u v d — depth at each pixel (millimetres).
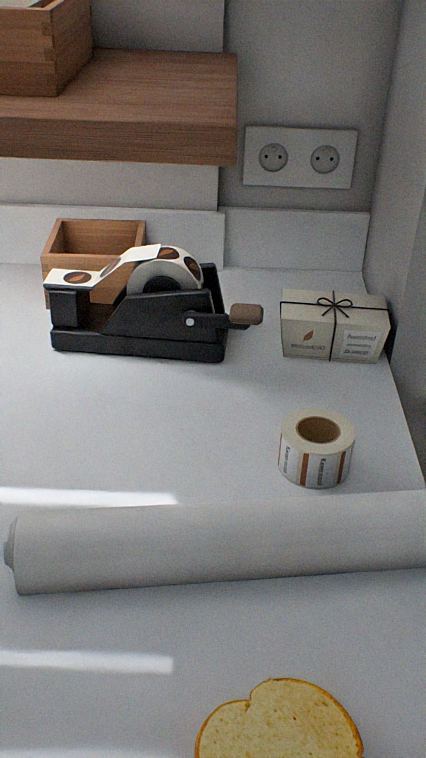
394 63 950
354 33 938
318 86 974
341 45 946
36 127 677
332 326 869
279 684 518
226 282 1067
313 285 1068
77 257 943
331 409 822
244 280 1074
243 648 566
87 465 733
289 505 633
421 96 809
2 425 780
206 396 835
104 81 788
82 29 822
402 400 936
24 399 819
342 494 659
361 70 962
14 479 713
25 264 1095
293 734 488
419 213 798
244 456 751
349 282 1080
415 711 528
